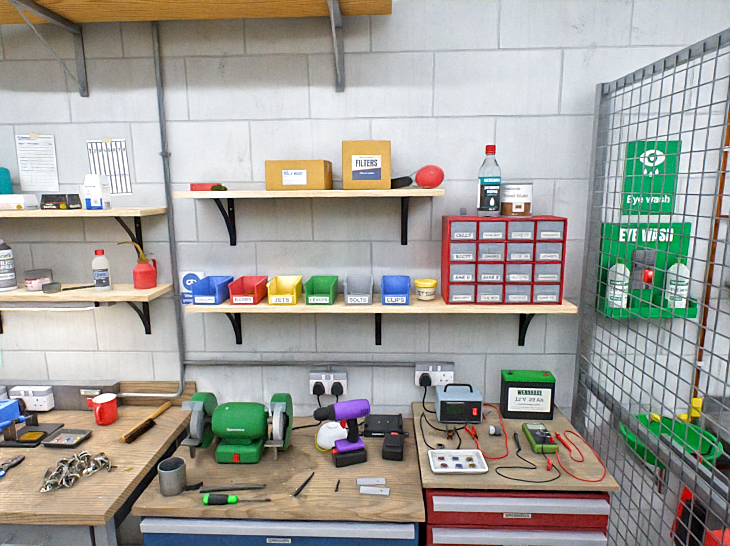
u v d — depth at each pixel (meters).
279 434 1.533
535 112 1.640
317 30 1.622
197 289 1.668
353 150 1.497
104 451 1.557
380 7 1.502
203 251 1.781
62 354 1.883
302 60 1.642
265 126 1.688
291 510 1.337
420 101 1.649
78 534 1.328
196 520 1.361
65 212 1.570
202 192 1.518
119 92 1.688
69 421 1.760
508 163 1.675
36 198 1.651
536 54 1.606
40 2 1.436
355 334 1.815
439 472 1.383
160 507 1.354
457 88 1.636
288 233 1.755
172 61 1.661
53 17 1.513
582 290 1.687
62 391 1.833
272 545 1.376
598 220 1.573
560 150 1.659
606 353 1.785
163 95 1.684
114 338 1.861
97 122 1.711
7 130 1.730
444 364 1.786
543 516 1.365
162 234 1.776
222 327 1.833
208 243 1.775
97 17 1.566
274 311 1.601
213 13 1.540
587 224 1.644
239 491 1.422
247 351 1.846
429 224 1.726
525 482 1.343
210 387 1.881
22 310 1.856
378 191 1.493
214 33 1.638
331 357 1.836
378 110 1.661
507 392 1.690
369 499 1.380
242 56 1.648
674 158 1.644
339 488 1.431
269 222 1.750
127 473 1.435
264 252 1.772
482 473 1.384
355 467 1.538
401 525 1.333
